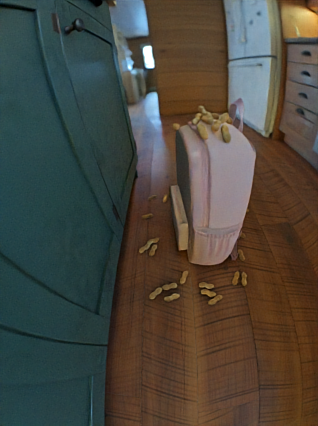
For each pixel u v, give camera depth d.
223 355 0.298
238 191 0.298
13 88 0.099
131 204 0.724
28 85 0.120
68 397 0.115
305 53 0.391
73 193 0.250
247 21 0.588
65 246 0.218
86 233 0.285
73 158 0.249
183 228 0.422
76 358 0.166
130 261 0.528
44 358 0.111
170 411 0.207
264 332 0.314
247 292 0.404
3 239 0.112
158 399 0.235
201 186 0.304
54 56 0.139
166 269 0.495
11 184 0.125
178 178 0.491
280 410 0.131
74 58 0.190
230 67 1.270
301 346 0.247
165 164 0.938
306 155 0.871
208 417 0.180
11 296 0.102
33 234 0.156
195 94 1.640
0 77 0.075
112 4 0.255
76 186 0.260
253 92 1.048
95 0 0.162
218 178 0.288
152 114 1.993
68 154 0.233
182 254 0.525
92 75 0.287
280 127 1.006
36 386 0.082
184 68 1.403
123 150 0.568
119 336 0.363
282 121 0.956
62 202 0.219
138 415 0.201
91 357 0.202
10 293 0.102
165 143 1.169
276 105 0.918
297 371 0.200
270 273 0.427
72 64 0.190
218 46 1.147
